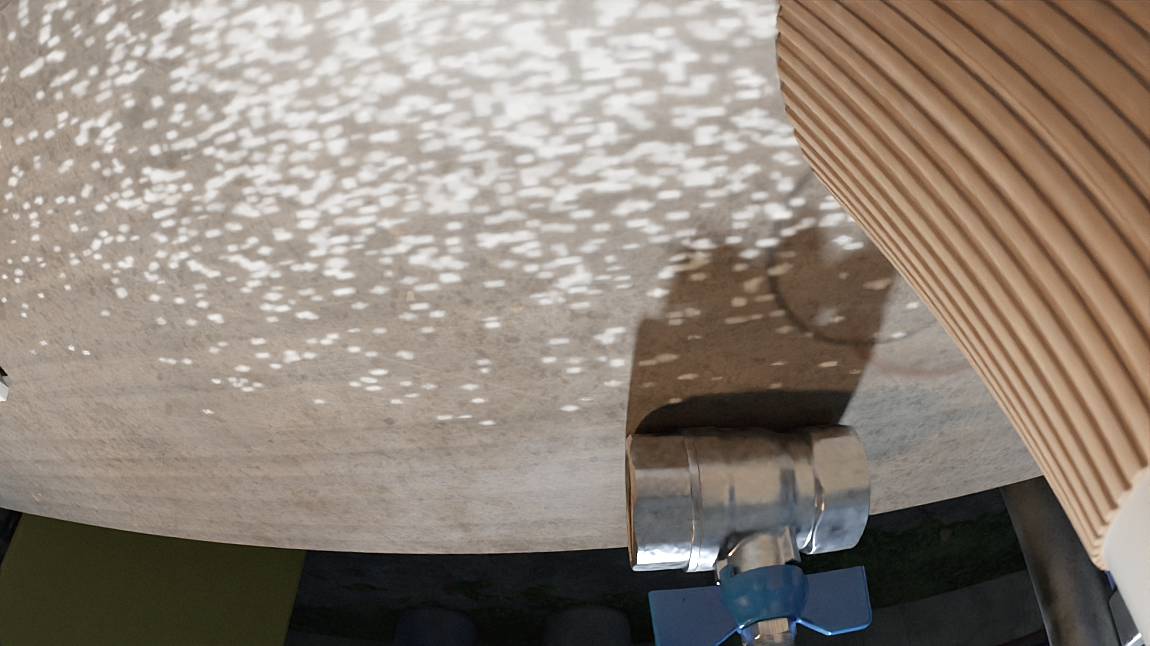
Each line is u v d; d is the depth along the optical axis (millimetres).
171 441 200
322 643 2823
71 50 95
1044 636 2077
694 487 151
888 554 2054
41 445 217
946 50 57
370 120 115
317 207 130
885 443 188
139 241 135
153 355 166
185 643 1175
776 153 119
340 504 221
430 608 2364
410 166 123
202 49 101
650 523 152
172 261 140
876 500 215
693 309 149
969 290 62
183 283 145
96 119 109
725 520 149
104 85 103
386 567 2121
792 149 118
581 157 122
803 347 157
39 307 152
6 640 780
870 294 144
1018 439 190
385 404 177
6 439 219
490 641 2688
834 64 82
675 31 102
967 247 60
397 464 199
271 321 154
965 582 2396
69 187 121
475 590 2223
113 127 111
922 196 67
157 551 1241
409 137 118
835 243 134
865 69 73
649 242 136
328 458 199
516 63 108
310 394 175
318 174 124
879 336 154
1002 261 53
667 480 154
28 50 92
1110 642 188
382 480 206
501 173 124
